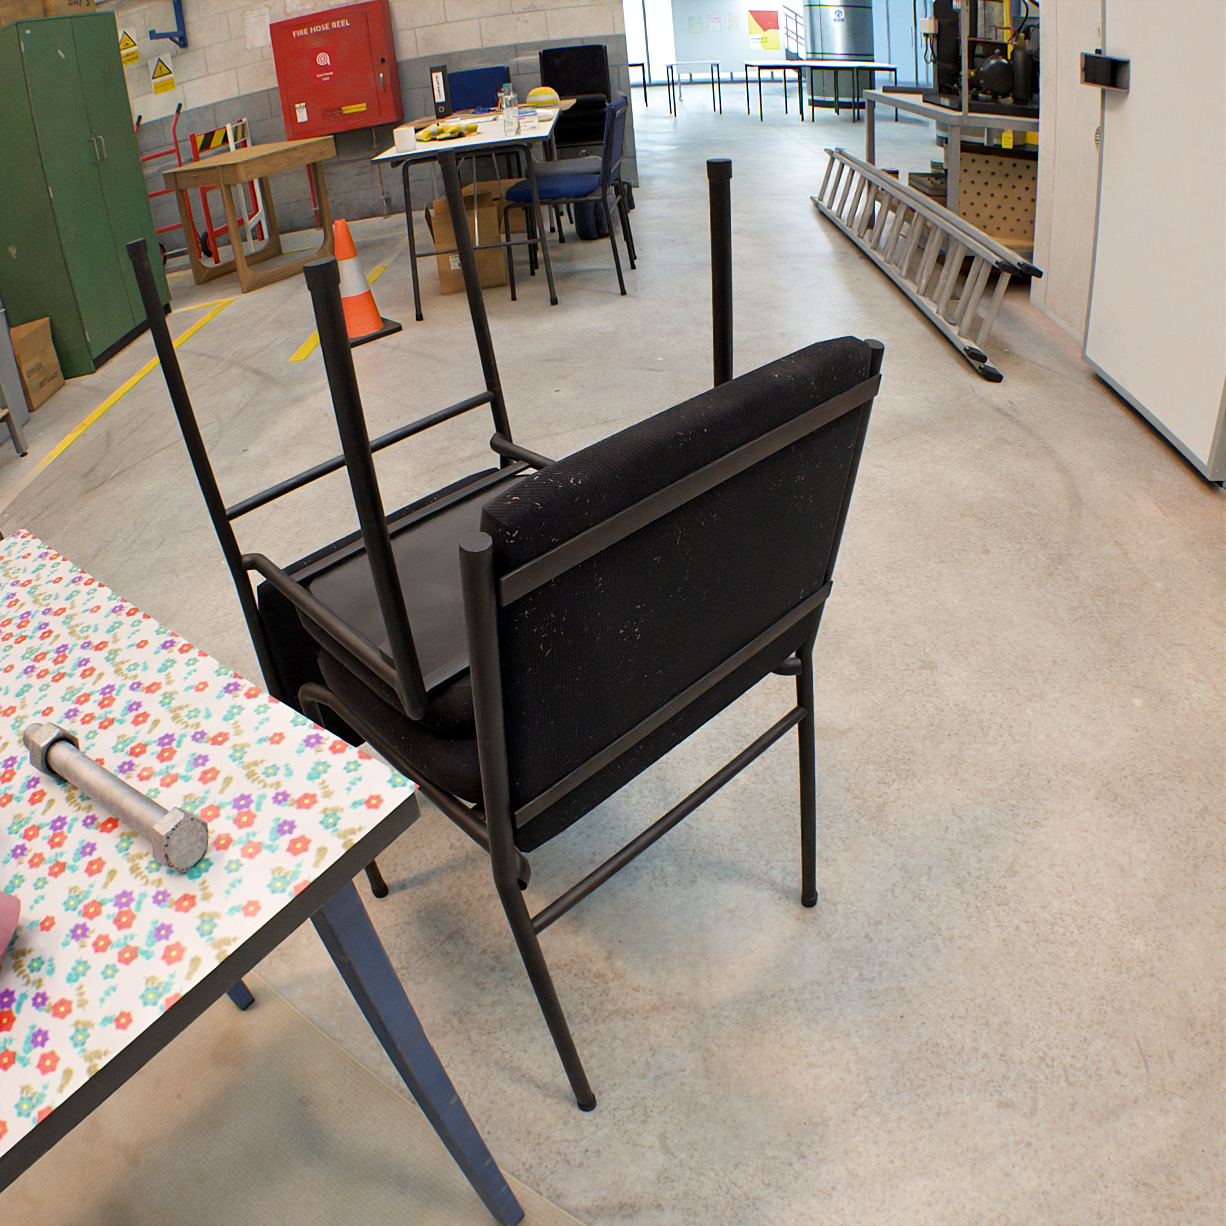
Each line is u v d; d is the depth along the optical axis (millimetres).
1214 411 1937
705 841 1349
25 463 2970
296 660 1187
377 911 1284
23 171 3176
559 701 669
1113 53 2023
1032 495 2092
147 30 5037
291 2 5020
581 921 1249
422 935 1245
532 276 4047
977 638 1670
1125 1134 859
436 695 863
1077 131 2617
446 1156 957
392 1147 968
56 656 592
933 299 3183
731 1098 1003
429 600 990
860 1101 975
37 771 492
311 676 1222
